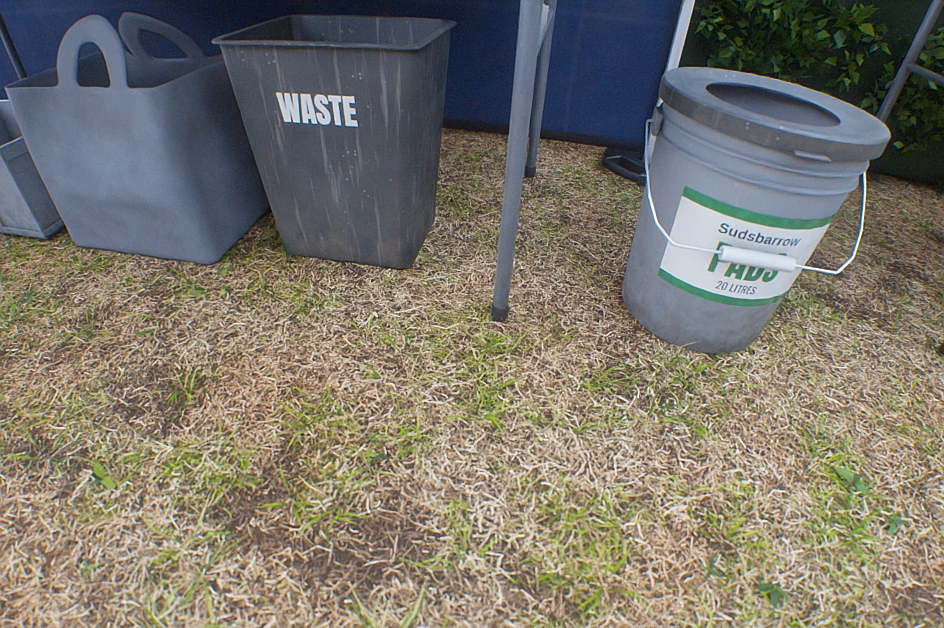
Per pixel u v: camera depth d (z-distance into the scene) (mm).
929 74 882
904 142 1359
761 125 510
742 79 707
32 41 1372
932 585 486
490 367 732
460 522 543
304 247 905
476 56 1227
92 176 792
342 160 756
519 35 519
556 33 1155
